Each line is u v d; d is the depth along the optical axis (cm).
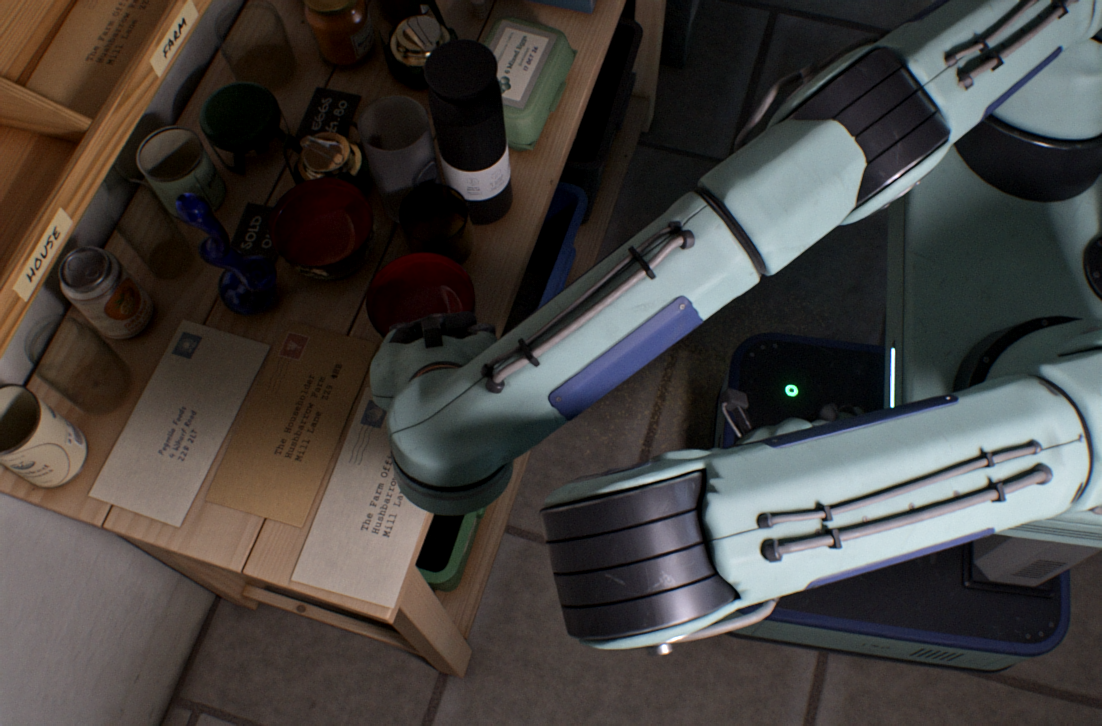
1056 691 164.9
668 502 53.7
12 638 119.1
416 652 162.6
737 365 163.3
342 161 112.7
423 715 167.0
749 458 57.5
